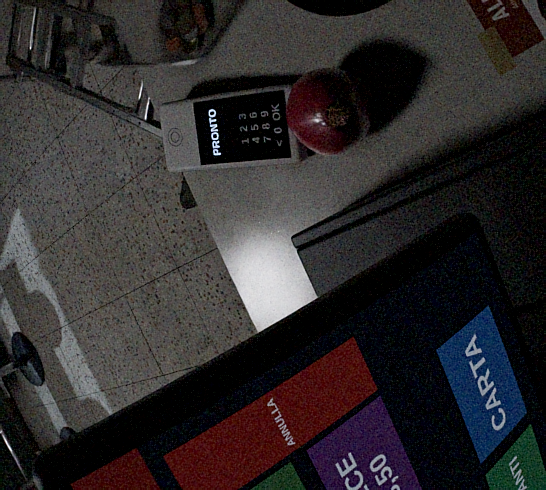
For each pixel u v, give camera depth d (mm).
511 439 251
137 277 2179
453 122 432
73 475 156
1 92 2434
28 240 2616
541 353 333
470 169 341
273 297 590
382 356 221
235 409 187
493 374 250
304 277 561
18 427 3320
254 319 615
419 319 235
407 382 225
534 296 338
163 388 186
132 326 2295
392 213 381
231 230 597
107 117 2025
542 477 257
